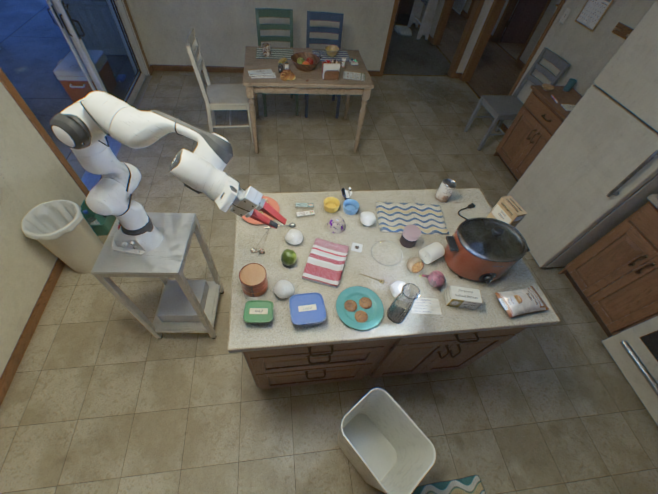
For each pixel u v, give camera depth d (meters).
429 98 4.324
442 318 1.269
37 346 1.957
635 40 1.826
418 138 3.699
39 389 1.814
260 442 1.737
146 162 3.081
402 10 5.875
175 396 1.844
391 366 1.721
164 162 3.101
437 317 1.270
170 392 1.855
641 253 1.981
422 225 1.572
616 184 1.968
